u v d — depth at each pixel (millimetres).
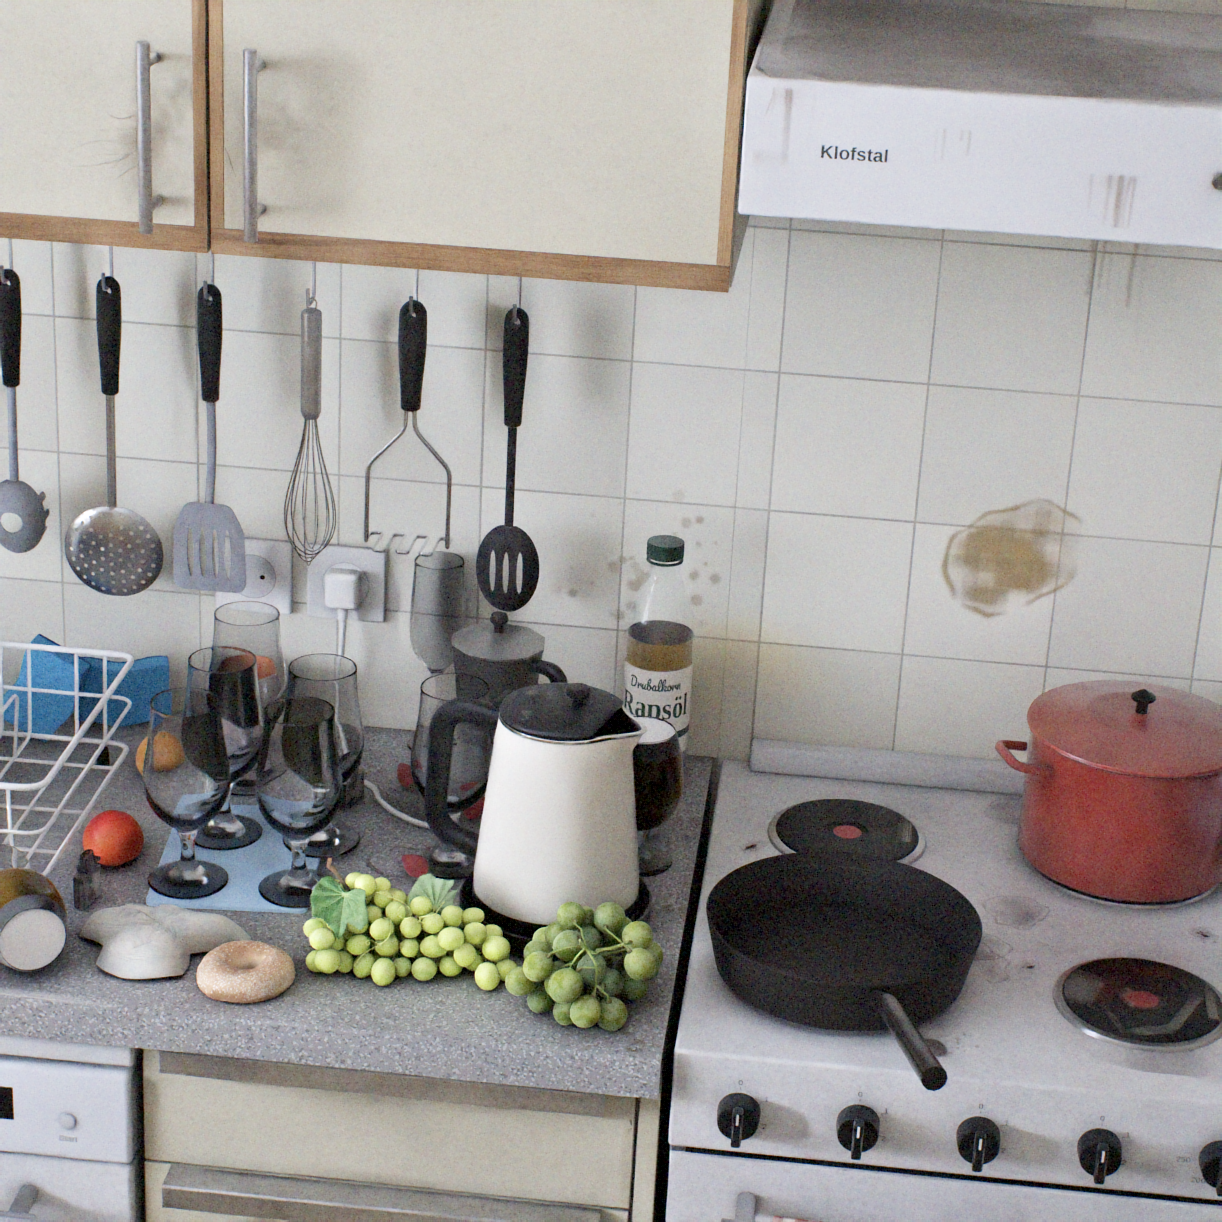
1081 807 2560
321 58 2293
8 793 2452
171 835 2625
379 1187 2418
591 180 2308
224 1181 2415
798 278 2654
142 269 2723
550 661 2838
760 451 2726
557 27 2262
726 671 2821
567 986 2293
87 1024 2340
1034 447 2694
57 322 2754
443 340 2717
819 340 2676
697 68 2262
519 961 2439
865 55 2230
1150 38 2374
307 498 2798
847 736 2835
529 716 2412
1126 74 2208
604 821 2424
